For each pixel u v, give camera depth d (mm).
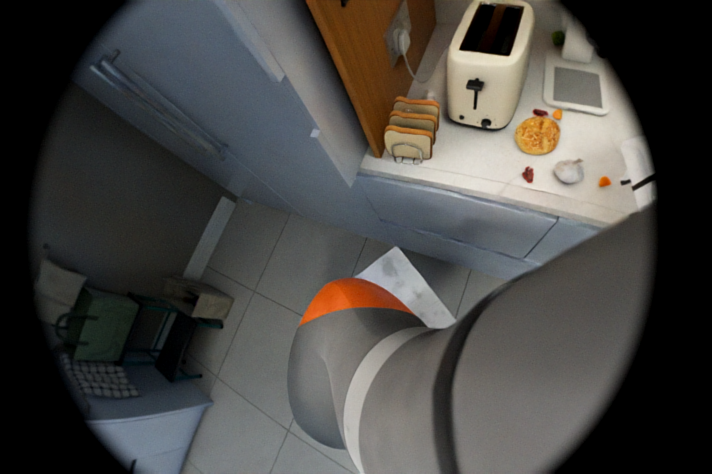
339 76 556
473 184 632
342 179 703
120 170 1382
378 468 139
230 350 1744
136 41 562
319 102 525
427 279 1473
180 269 1887
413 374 127
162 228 1693
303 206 1464
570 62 621
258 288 1825
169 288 1756
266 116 701
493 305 91
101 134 1247
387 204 947
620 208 500
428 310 727
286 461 1397
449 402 81
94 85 929
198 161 1452
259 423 1520
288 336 1640
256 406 1561
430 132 597
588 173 546
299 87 466
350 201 1075
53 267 1127
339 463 1310
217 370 1729
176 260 1841
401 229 1152
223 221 2088
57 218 1160
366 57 537
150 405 1321
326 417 321
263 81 560
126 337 1429
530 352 56
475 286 1379
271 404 1535
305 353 350
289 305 1705
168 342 1630
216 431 1590
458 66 541
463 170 652
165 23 475
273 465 1412
